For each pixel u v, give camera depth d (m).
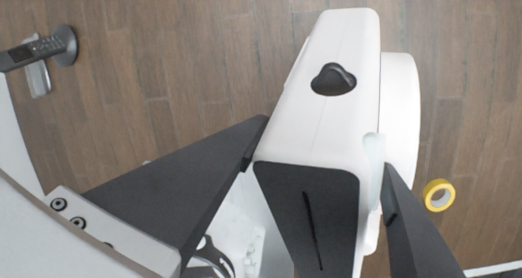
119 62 0.461
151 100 0.477
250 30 0.396
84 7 0.431
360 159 0.069
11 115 0.573
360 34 0.116
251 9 0.383
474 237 0.446
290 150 0.077
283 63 0.406
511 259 0.446
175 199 0.056
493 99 0.346
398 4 0.335
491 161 0.384
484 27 0.311
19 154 0.599
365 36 0.114
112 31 0.440
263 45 0.401
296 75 0.105
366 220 0.088
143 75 0.461
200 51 0.424
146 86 0.468
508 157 0.372
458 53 0.338
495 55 0.321
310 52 0.115
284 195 0.091
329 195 0.082
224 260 0.410
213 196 0.060
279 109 0.093
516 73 0.319
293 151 0.077
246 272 0.495
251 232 0.492
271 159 0.080
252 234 0.516
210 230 0.450
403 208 0.076
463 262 0.475
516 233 0.420
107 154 0.551
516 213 0.405
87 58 0.471
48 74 0.503
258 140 0.091
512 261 0.447
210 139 0.081
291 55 0.399
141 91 0.474
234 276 0.429
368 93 0.087
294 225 0.106
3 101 0.545
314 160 0.074
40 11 0.451
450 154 0.399
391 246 0.071
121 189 0.054
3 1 0.460
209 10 0.396
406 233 0.066
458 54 0.338
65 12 0.442
